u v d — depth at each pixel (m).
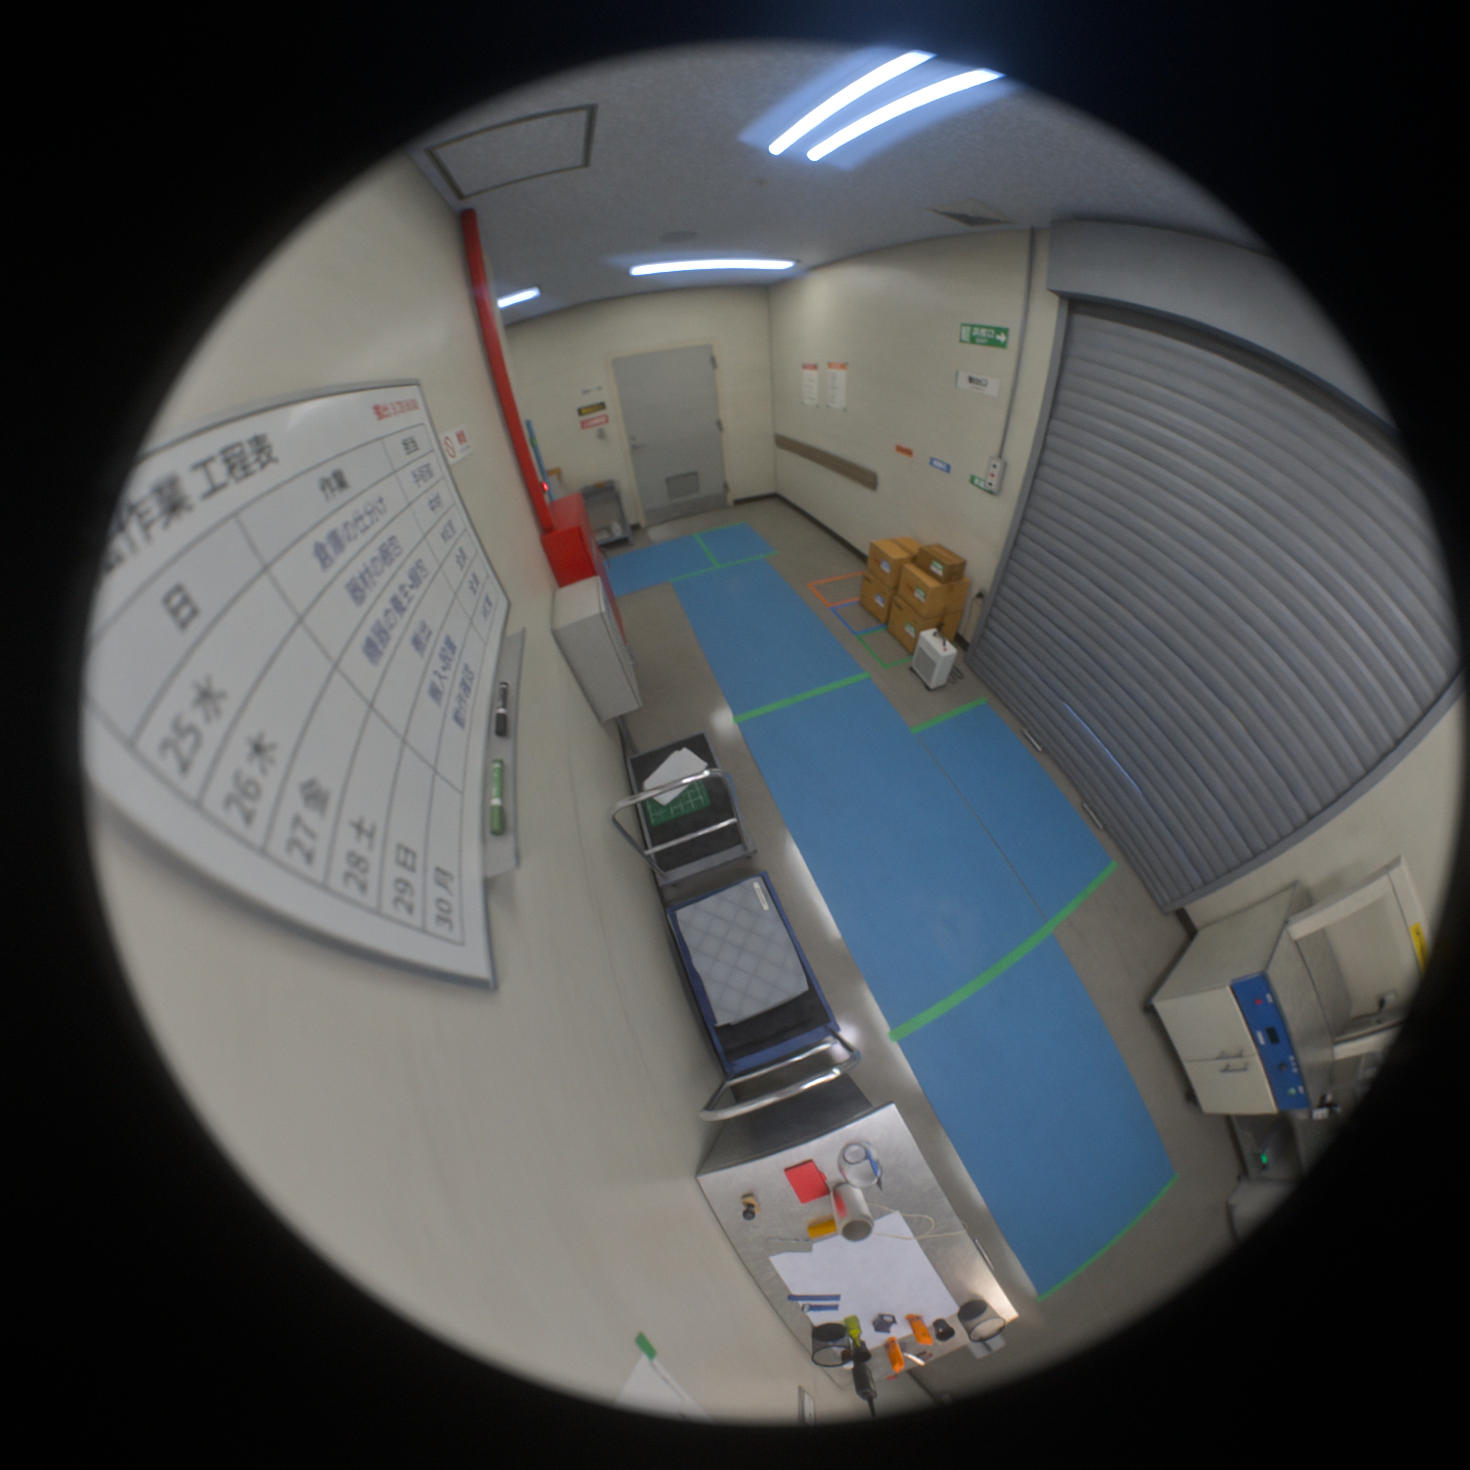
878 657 2.584
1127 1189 0.496
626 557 3.713
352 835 0.228
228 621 0.106
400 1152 0.100
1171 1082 0.783
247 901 0.092
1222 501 0.687
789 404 3.323
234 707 0.114
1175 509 0.893
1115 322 0.639
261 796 0.132
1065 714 1.851
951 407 1.743
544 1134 0.266
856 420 2.578
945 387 1.690
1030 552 1.712
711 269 1.801
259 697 0.142
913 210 0.722
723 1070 1.147
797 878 1.711
